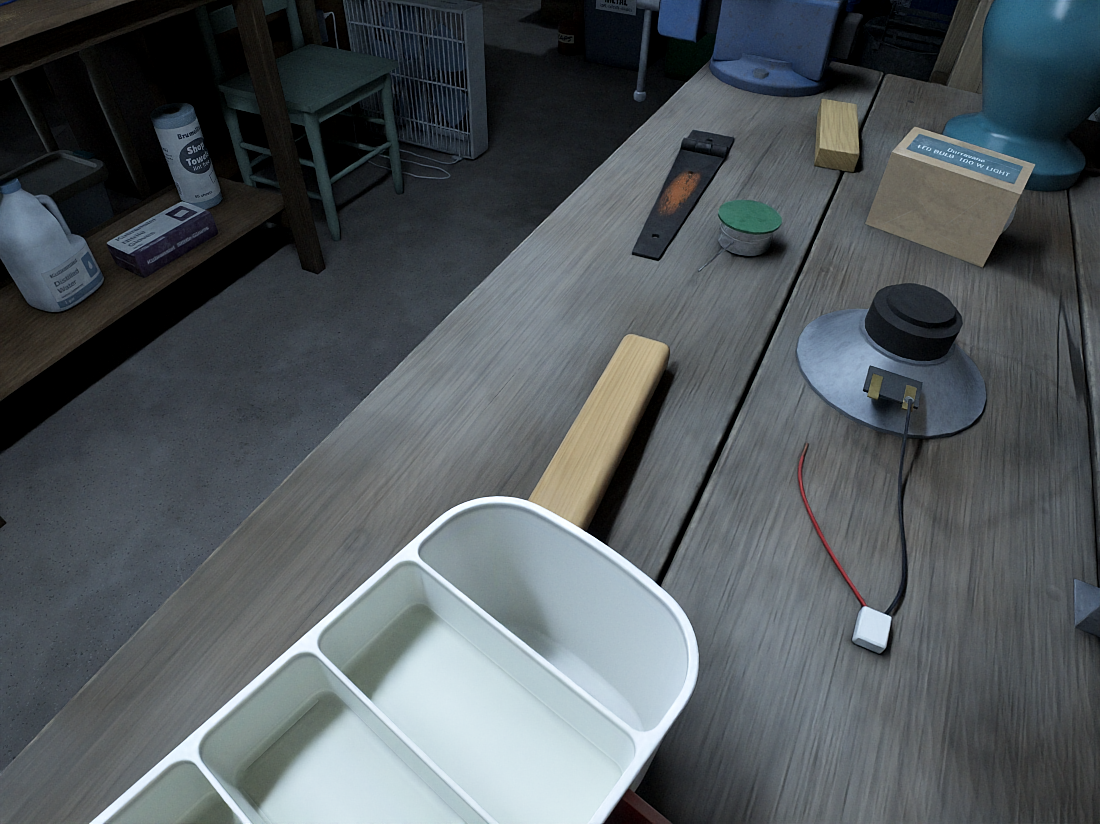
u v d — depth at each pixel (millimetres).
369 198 2360
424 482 378
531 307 488
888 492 378
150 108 1996
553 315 482
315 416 1638
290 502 367
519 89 3065
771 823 262
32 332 1505
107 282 1640
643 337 437
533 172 2509
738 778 274
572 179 2477
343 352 1800
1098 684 301
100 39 1245
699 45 3025
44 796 261
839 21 736
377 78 2063
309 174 2479
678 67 3139
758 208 541
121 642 1229
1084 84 563
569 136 2728
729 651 313
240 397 1678
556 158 2591
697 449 398
